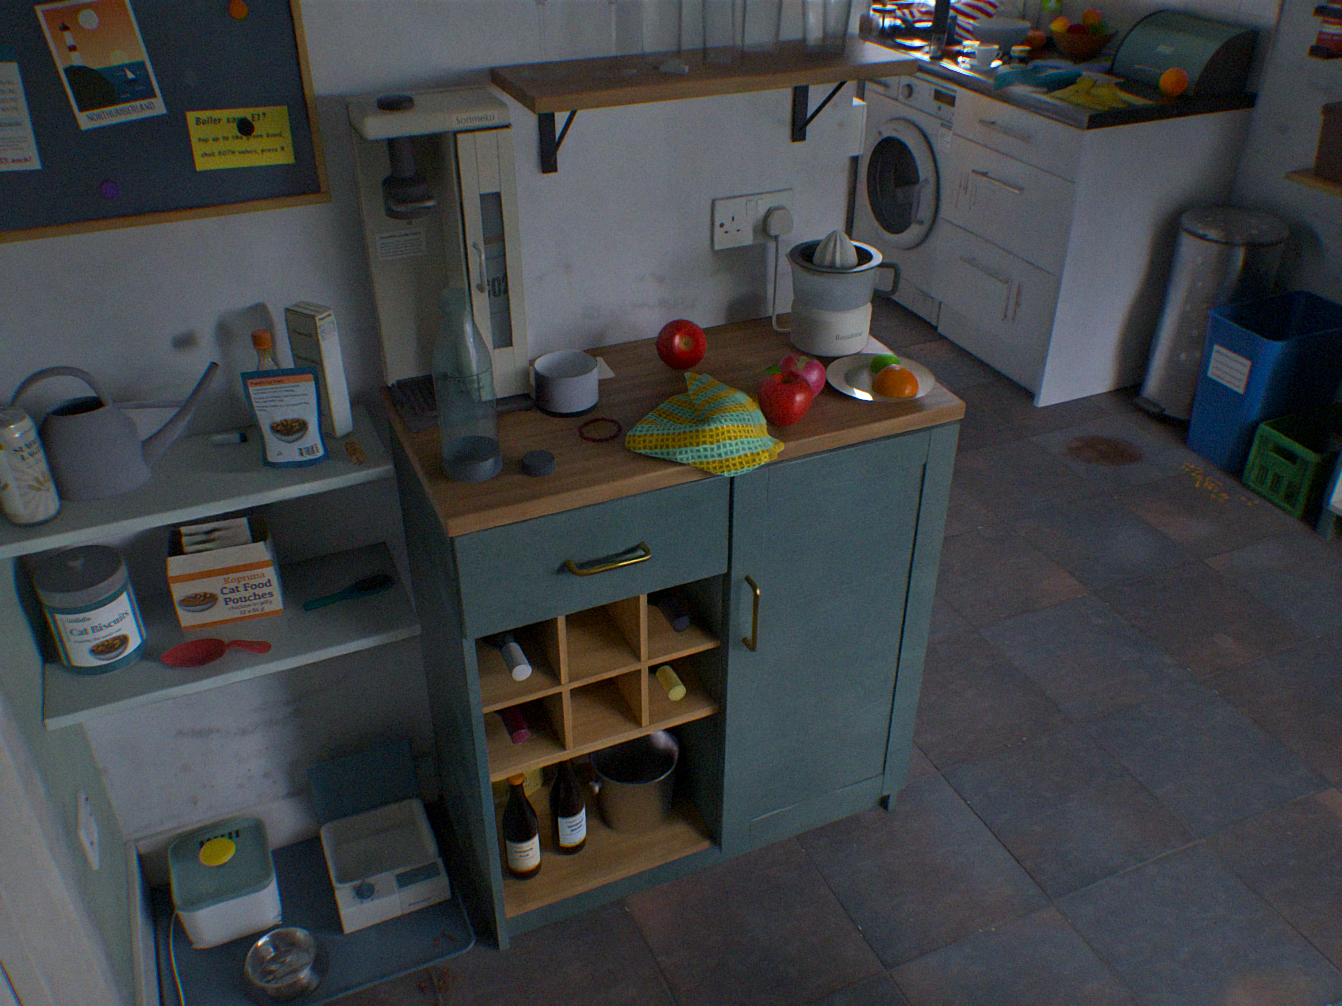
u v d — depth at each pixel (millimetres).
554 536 1588
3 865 1376
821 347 1895
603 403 1776
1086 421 3620
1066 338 3594
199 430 1743
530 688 1749
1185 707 2521
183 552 1793
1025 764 2377
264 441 1642
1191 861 2168
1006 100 3550
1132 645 2699
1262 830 2231
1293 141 3351
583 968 1973
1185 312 3439
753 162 1902
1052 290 3516
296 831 2182
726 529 1710
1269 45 3346
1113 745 2423
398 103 1500
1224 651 2681
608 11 1685
